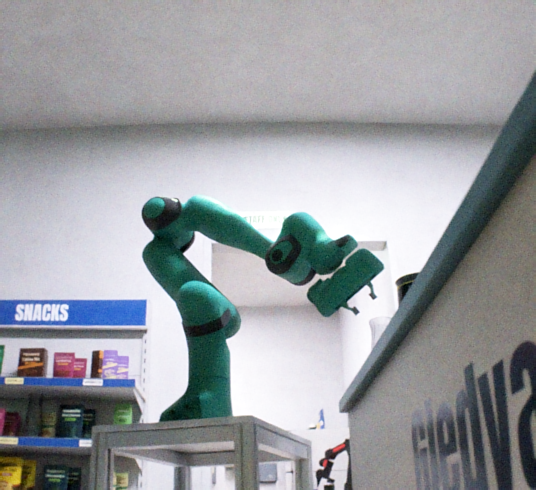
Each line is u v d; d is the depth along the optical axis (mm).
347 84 3396
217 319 1565
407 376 1012
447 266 771
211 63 3216
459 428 749
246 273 5700
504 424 610
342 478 5116
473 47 3118
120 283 3212
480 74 3312
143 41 3044
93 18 2878
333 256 1568
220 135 3644
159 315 3141
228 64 3228
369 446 1323
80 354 2980
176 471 1690
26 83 3272
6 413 2678
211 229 1729
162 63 3199
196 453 1702
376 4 2858
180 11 2872
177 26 2962
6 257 3260
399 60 3218
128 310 3037
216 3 2836
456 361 769
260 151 3599
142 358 2972
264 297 6247
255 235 1773
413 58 3203
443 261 760
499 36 3038
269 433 1347
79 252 3285
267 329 6370
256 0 2827
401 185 3522
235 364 6197
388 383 1151
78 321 3003
